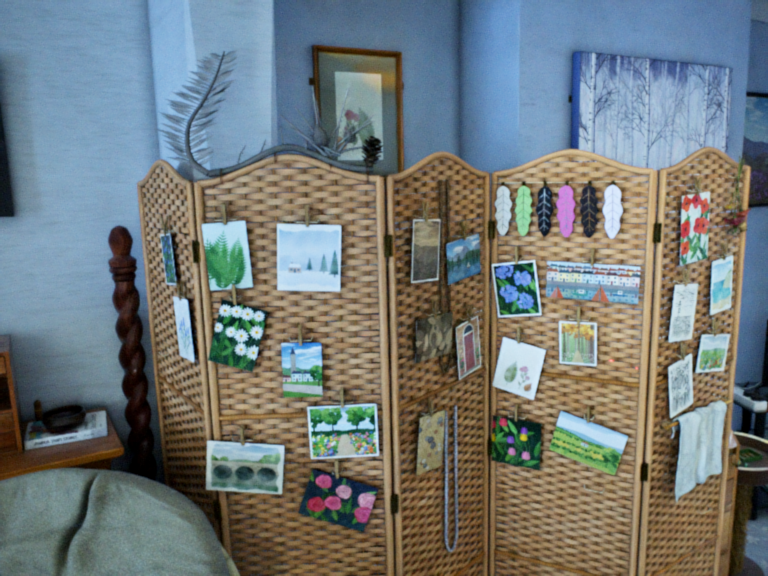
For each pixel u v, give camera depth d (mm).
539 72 2127
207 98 1370
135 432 1824
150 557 1240
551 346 1733
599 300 1636
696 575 1924
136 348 1795
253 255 1434
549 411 1762
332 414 1490
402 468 1563
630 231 1587
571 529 1793
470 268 1676
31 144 1680
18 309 1719
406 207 1481
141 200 1729
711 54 2584
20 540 1253
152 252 1708
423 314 1567
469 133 2335
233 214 1417
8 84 1634
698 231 1636
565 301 1690
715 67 2551
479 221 1709
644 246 1578
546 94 2157
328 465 1532
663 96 2412
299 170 1405
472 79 2285
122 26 1751
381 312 1458
